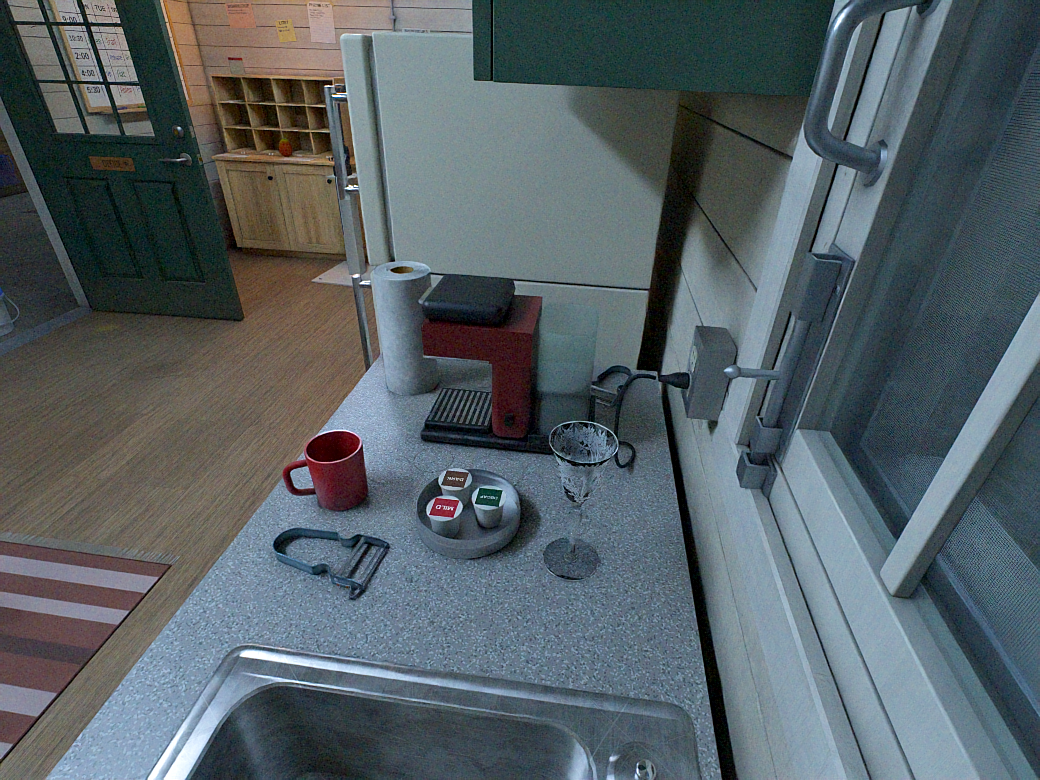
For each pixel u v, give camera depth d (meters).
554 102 0.951
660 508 0.800
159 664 0.567
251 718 0.553
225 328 3.332
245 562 0.687
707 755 0.511
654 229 1.046
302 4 3.931
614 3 0.466
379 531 0.741
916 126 0.333
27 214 5.494
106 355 2.986
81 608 1.617
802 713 0.356
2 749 1.278
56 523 1.912
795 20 0.456
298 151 4.362
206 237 3.138
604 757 0.504
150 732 0.510
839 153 0.360
